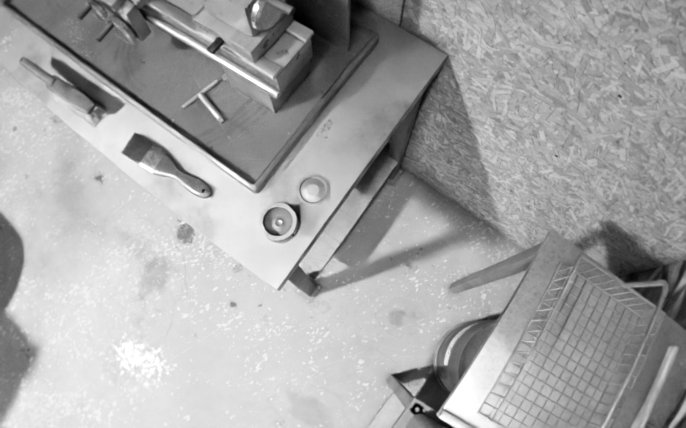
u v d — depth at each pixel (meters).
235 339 1.570
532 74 0.846
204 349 1.559
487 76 0.945
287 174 0.893
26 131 1.755
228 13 0.680
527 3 0.697
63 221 1.662
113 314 1.581
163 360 1.546
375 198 1.692
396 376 1.546
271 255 0.856
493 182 1.356
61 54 0.964
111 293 1.599
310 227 0.869
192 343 1.563
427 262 1.639
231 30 0.726
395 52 0.959
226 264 1.631
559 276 0.780
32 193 1.688
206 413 1.506
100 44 0.954
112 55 0.946
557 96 0.851
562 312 0.765
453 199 1.673
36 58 0.963
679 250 0.974
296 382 1.538
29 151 1.733
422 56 0.957
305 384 1.537
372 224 1.670
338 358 1.559
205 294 1.605
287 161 0.899
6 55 0.969
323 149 0.905
